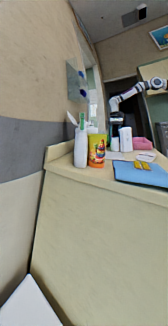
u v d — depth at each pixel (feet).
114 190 0.396
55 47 2.259
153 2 4.559
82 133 1.056
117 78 7.242
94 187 0.519
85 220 0.377
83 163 0.801
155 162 0.489
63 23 3.455
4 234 0.405
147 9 5.222
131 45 7.002
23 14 1.806
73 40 3.673
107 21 7.810
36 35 1.858
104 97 6.903
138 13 5.544
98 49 9.944
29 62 1.489
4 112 0.995
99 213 0.358
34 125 1.175
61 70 2.122
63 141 1.470
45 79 1.626
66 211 0.512
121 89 9.172
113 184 0.429
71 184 0.671
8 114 1.016
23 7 1.897
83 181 0.607
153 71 4.368
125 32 7.825
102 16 7.597
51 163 0.991
